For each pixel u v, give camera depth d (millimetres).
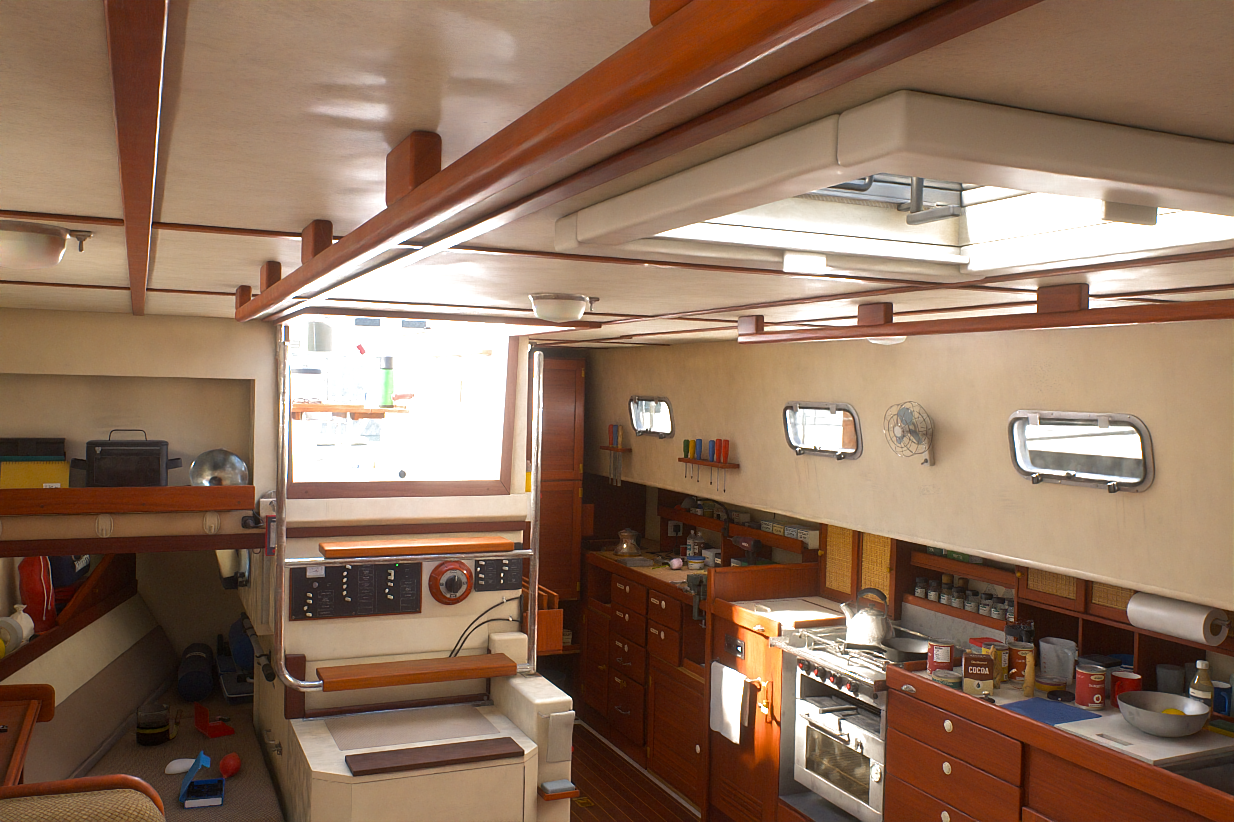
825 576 4468
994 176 774
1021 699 3043
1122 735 2695
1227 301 1600
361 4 573
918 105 700
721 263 1345
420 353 5104
